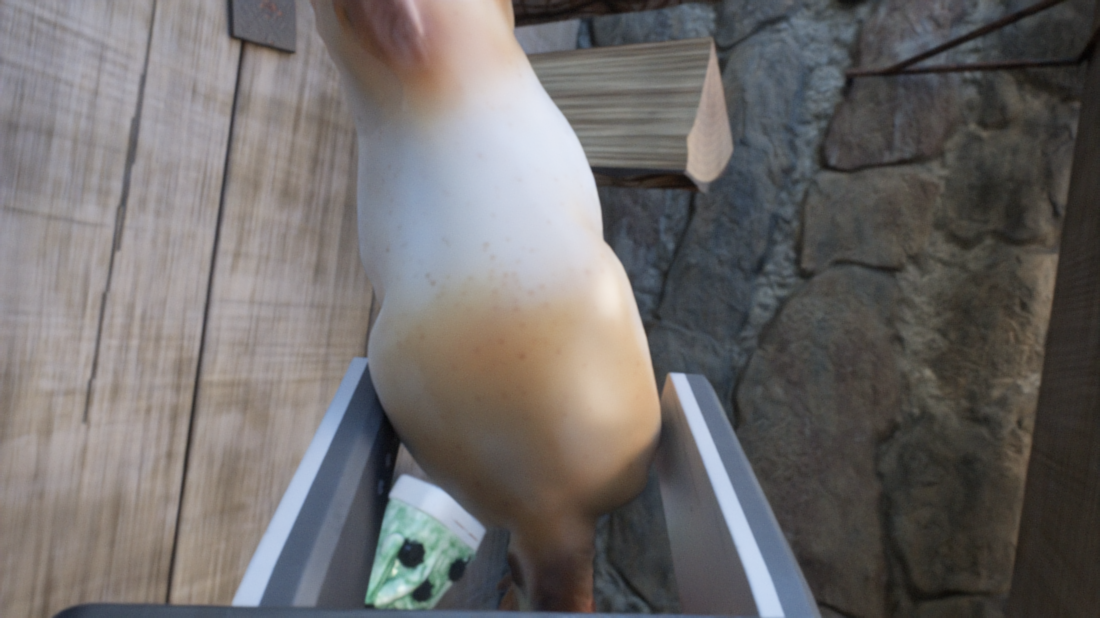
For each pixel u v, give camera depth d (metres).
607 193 0.678
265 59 0.351
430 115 0.103
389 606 0.437
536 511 0.103
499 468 0.100
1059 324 0.434
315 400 0.413
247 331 0.362
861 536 0.524
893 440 0.522
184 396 0.334
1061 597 0.352
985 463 0.486
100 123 0.283
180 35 0.309
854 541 0.525
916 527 0.508
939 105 0.524
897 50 0.536
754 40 0.601
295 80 0.369
